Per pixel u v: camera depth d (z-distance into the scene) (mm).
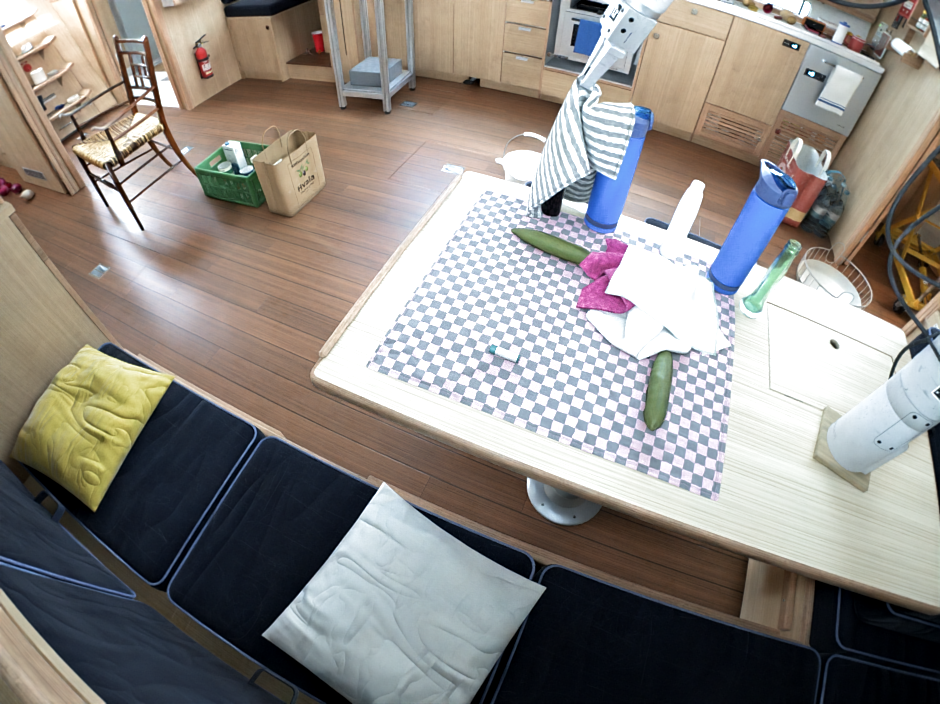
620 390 660
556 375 674
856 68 1744
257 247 1925
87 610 454
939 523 514
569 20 2314
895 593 462
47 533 605
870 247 2123
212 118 2754
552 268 806
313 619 650
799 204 2043
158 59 3689
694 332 723
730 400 653
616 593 760
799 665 651
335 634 626
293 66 3028
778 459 594
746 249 691
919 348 762
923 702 562
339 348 697
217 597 730
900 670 616
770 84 2076
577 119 694
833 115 1997
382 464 1361
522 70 2700
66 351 972
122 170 2405
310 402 1479
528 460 597
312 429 1422
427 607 655
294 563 775
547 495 1300
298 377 1534
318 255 1890
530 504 1297
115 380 883
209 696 445
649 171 2366
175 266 1861
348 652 611
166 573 751
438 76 3023
